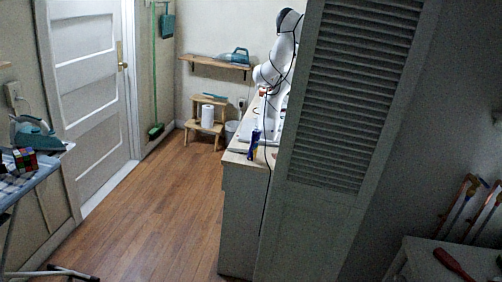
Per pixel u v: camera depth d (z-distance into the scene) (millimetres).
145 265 1761
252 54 3001
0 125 1223
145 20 2370
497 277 851
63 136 1658
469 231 1202
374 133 958
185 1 2847
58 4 1506
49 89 1475
